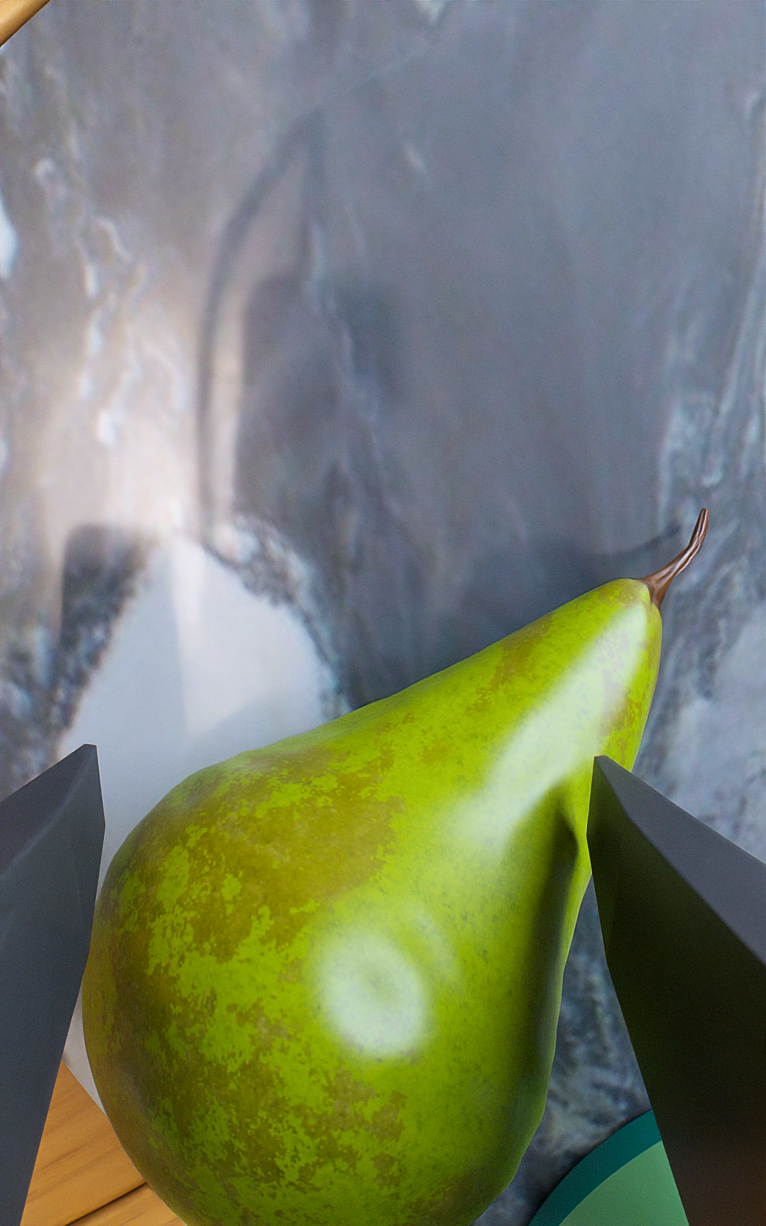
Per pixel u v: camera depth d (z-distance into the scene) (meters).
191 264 0.148
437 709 0.121
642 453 0.152
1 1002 0.072
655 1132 0.127
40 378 0.142
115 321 0.145
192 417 0.145
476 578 0.146
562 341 0.153
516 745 0.117
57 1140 0.125
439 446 0.148
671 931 0.085
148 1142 0.081
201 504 0.143
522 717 0.119
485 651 0.132
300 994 0.085
